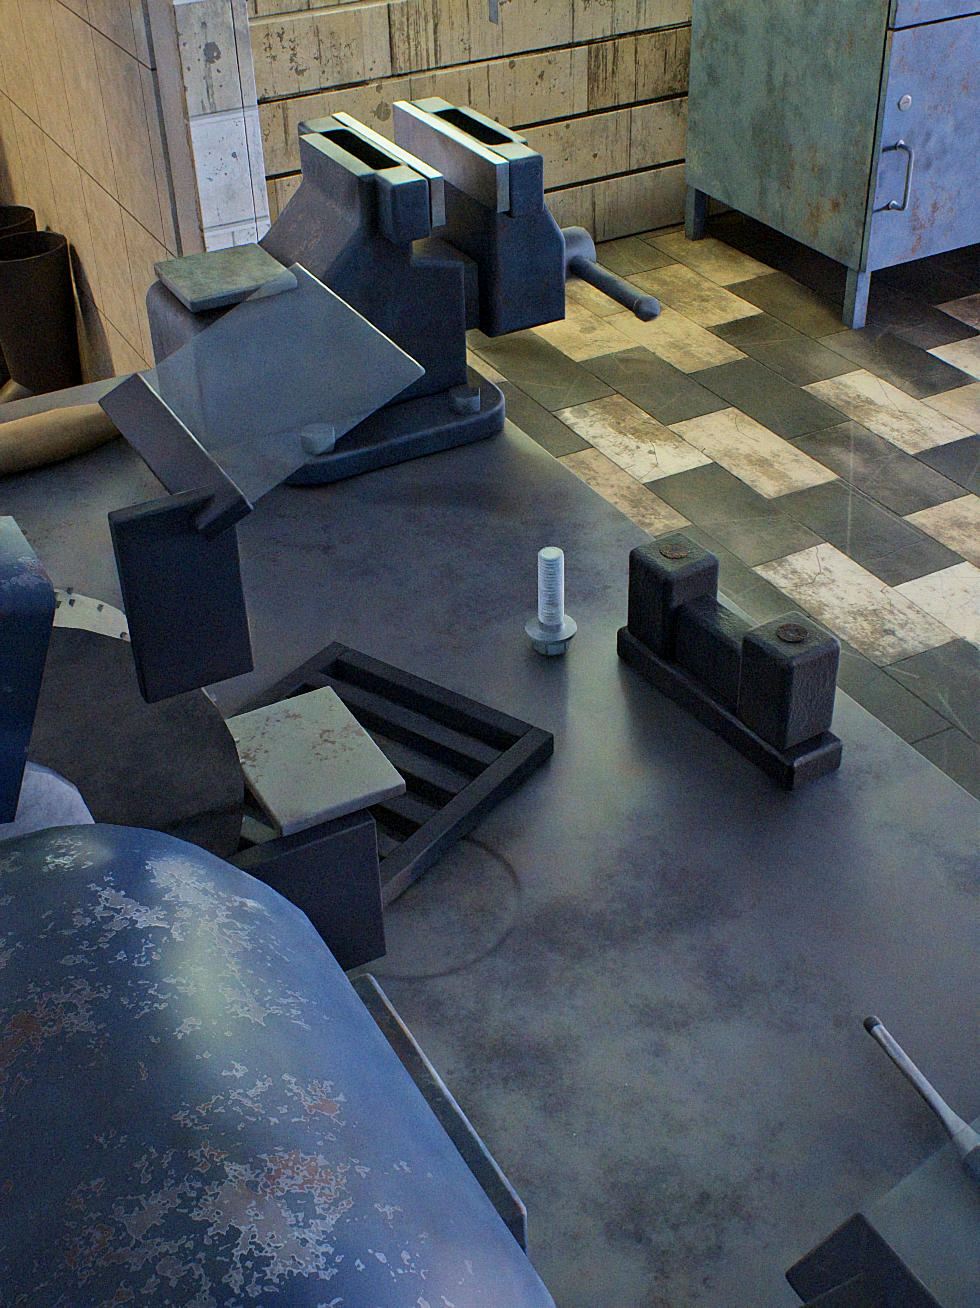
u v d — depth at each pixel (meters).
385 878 0.619
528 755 0.677
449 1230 0.294
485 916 0.616
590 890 0.626
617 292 0.932
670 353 3.101
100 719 0.446
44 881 0.349
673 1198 0.513
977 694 2.206
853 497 2.643
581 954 0.599
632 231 3.585
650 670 0.729
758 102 3.208
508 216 0.881
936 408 2.888
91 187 2.517
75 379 2.832
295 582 0.810
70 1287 0.274
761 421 2.866
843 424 2.849
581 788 0.676
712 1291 0.487
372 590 0.803
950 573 2.452
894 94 2.897
